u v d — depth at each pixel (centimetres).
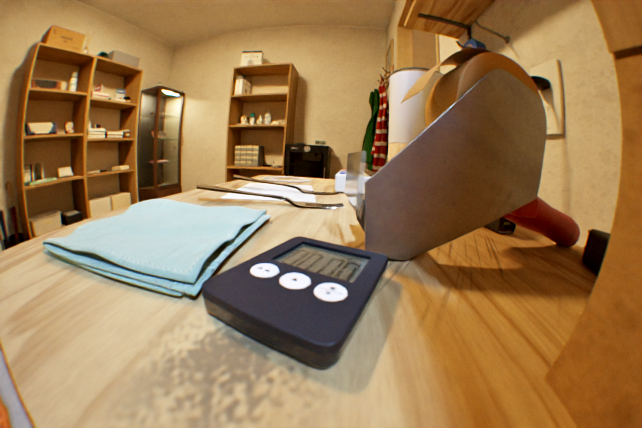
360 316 7.1
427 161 12.0
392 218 12.7
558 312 7.1
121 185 181.5
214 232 13.2
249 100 212.8
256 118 226.3
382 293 9.9
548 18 15.9
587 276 10.1
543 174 25.5
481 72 11.5
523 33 23.3
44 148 85.6
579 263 12.5
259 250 13.6
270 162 236.0
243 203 26.3
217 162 241.9
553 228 15.2
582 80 14.3
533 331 6.4
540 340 5.8
